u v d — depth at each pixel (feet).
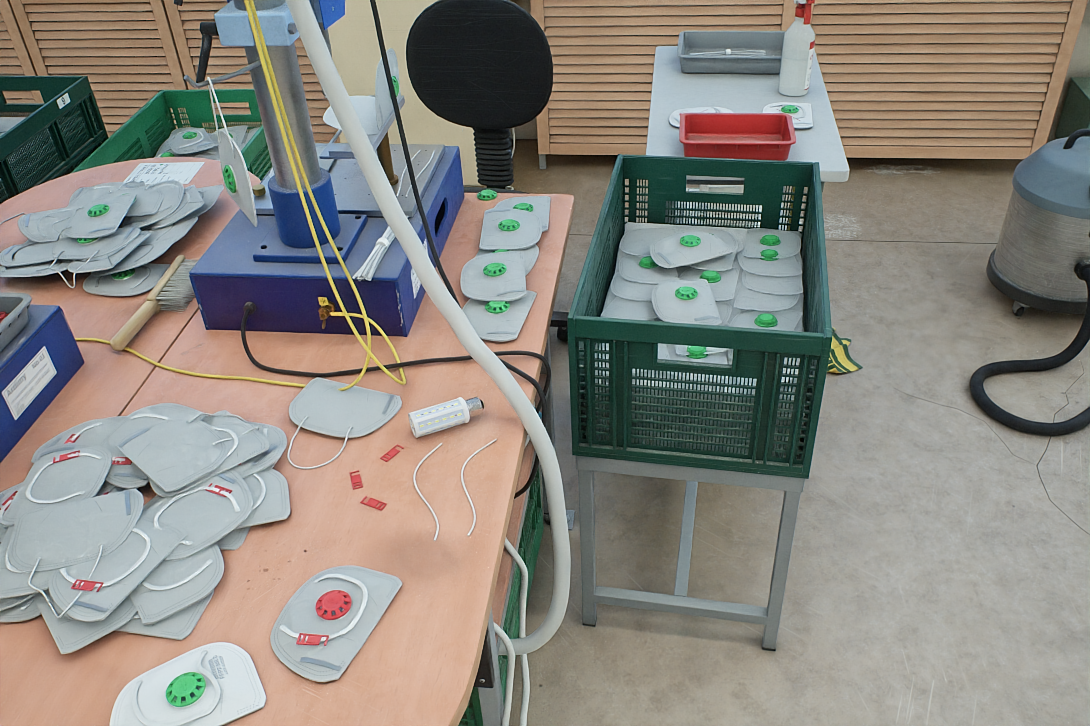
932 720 5.712
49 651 3.471
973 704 5.783
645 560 6.813
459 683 3.280
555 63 11.020
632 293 5.743
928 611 6.343
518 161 12.210
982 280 9.489
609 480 7.482
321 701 3.249
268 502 3.965
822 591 6.517
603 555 6.870
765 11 10.379
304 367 4.790
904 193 11.019
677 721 5.788
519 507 5.298
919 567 6.642
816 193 5.803
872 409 8.007
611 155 12.218
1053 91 10.482
